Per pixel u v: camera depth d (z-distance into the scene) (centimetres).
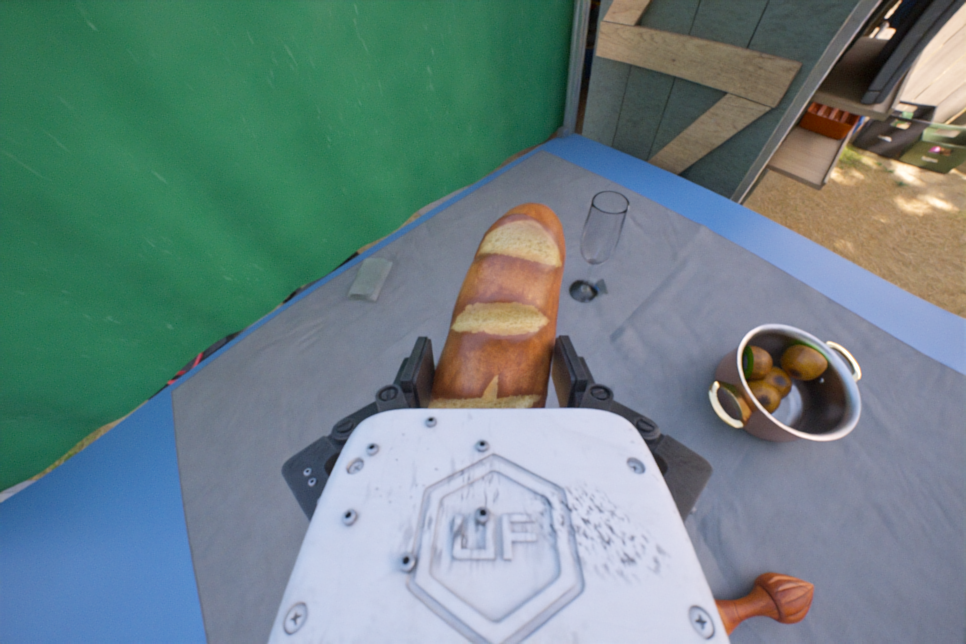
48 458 46.7
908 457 34.0
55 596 35.8
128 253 39.3
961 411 36.0
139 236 39.1
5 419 40.0
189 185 41.1
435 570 5.5
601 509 6.5
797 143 89.7
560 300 56.1
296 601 5.0
